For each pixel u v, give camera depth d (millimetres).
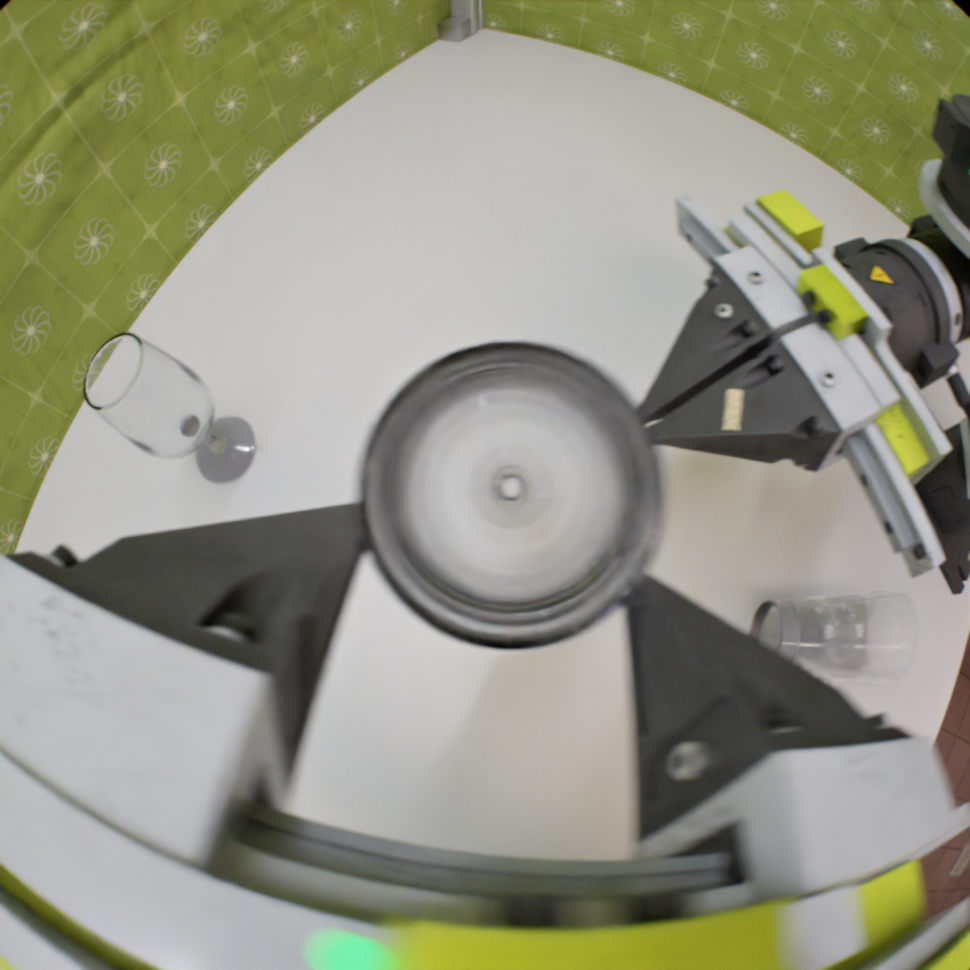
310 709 70
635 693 89
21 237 221
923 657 319
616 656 332
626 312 395
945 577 334
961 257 119
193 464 367
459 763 315
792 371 149
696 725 66
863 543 347
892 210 450
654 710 81
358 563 96
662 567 346
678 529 352
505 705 325
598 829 301
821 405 140
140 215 334
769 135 475
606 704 324
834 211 442
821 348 144
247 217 429
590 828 302
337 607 85
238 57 297
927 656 319
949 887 712
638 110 472
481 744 319
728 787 52
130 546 56
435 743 319
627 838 298
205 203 402
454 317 393
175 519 356
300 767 313
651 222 421
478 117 462
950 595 332
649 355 385
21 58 98
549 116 463
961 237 100
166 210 360
